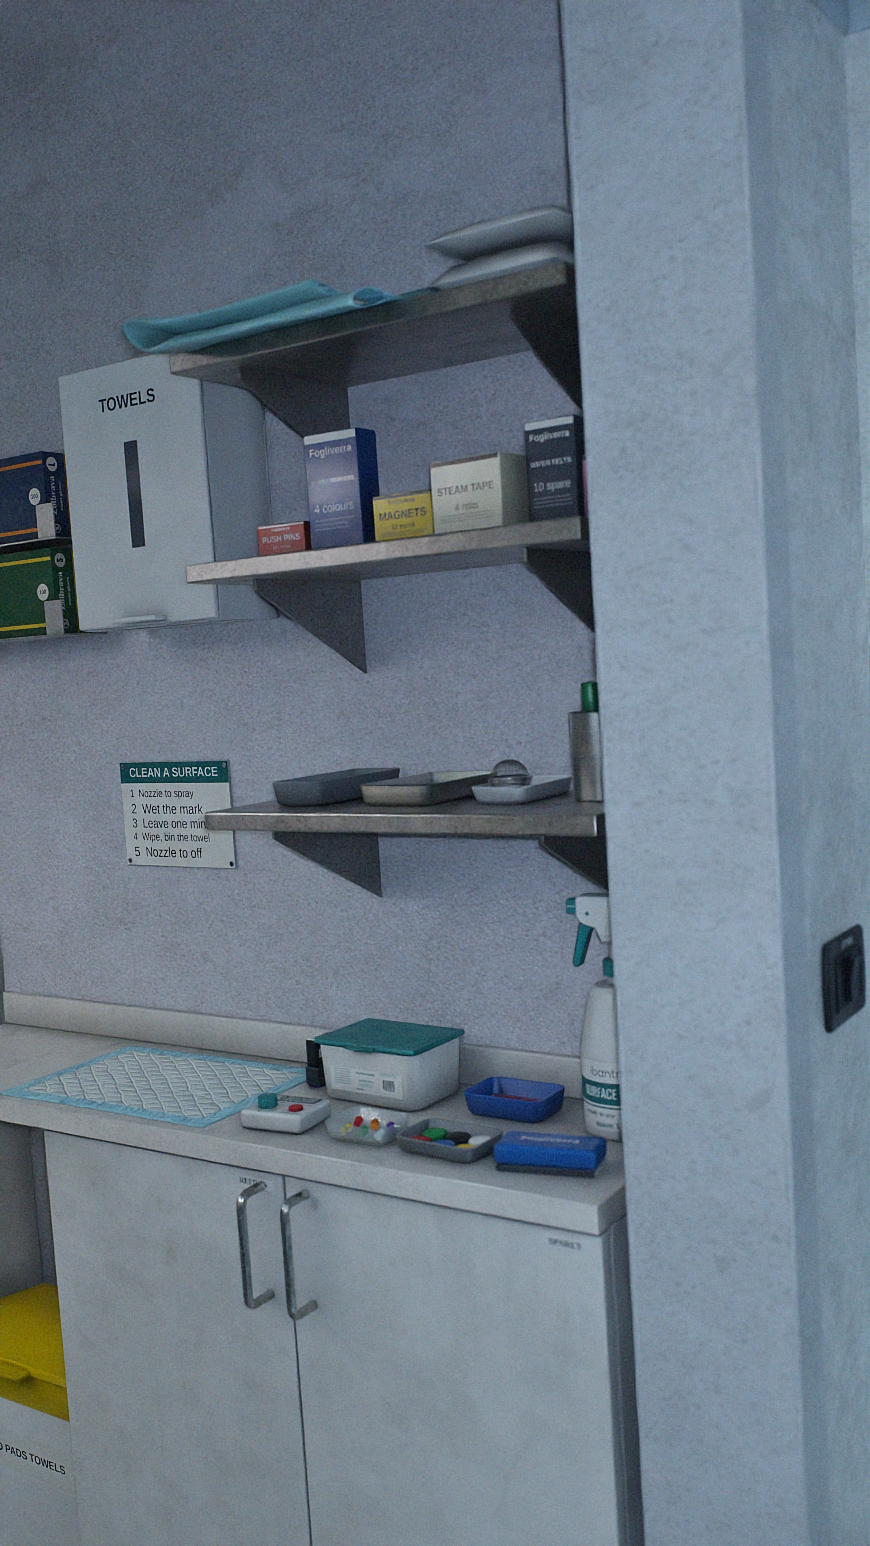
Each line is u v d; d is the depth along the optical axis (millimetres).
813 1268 1288
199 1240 1681
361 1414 1568
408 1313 1515
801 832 1289
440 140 1674
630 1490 1418
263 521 1858
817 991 1323
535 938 1717
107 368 1840
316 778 1752
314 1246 1580
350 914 1872
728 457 1207
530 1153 1453
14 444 2134
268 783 1927
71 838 2156
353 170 1746
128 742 2067
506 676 1701
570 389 1514
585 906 1557
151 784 2044
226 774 1962
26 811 2207
